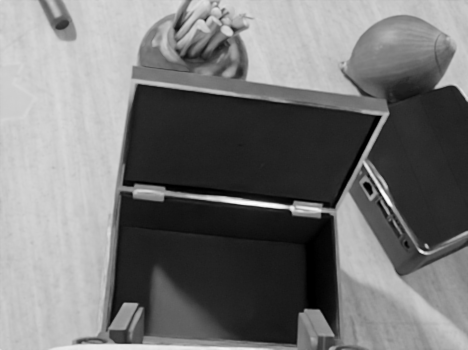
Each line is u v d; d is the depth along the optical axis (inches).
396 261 22.30
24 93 22.90
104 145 22.65
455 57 27.33
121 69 24.07
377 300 22.12
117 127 23.04
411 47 23.30
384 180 21.69
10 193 21.31
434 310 22.35
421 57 23.34
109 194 21.93
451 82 26.73
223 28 20.21
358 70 24.42
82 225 21.31
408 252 21.60
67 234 21.09
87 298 20.35
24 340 19.49
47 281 20.35
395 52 23.38
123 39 24.64
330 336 9.28
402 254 21.90
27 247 20.67
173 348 7.75
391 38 23.49
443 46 23.50
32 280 20.27
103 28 24.68
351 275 22.33
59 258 20.72
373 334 21.59
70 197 21.63
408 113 23.02
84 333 19.90
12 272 20.26
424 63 23.40
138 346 7.86
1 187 21.34
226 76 21.89
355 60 24.49
